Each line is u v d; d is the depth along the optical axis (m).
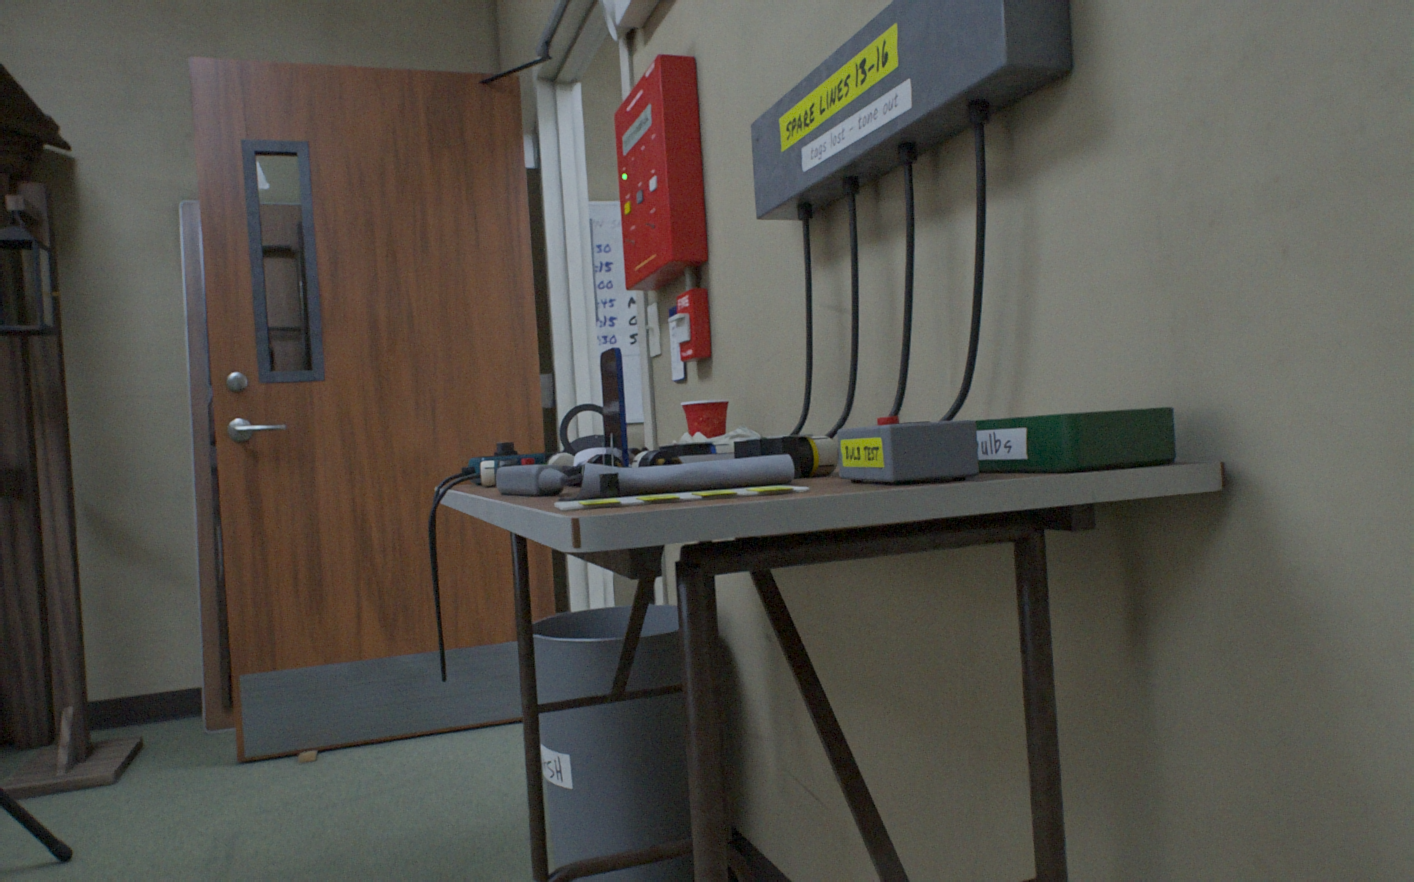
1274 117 0.715
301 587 2.881
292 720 2.868
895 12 1.038
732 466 0.821
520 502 0.836
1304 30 0.690
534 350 3.094
